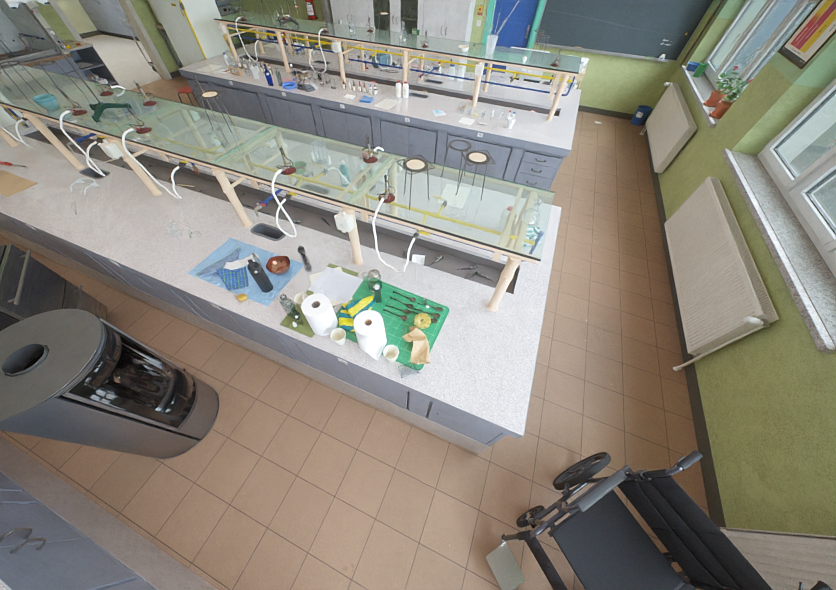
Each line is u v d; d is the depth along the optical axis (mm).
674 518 1261
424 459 1997
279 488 1877
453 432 1845
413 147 3618
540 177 3283
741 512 1682
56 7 4576
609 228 3554
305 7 6262
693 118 3735
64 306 2160
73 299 2275
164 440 1776
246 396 2226
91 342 1313
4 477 1592
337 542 1723
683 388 2347
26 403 1147
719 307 2179
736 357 2040
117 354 1403
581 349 2539
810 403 1545
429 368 1479
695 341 2283
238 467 1942
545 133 3142
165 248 1952
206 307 1942
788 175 2362
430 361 1503
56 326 1358
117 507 1798
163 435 1745
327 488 1883
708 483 1918
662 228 3535
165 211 2188
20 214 2127
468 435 1756
